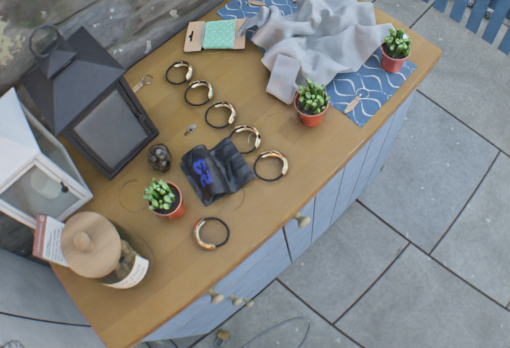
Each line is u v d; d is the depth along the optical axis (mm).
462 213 1382
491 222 1339
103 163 593
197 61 808
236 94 755
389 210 1419
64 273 500
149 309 480
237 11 898
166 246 558
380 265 1273
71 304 824
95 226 444
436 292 1175
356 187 1171
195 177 625
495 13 1743
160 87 766
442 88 1783
